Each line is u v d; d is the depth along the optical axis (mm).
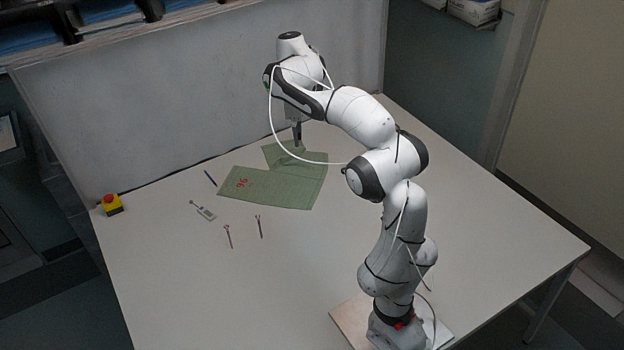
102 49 1656
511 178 2729
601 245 2366
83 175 1906
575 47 2072
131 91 1802
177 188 2056
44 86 1620
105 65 1695
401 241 1140
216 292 1658
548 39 2171
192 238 1844
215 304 1622
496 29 2271
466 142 2784
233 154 2212
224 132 2157
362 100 1104
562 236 1780
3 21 1917
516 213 1874
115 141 1884
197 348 1507
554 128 2334
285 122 2327
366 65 2416
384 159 1074
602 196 2250
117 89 1771
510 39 2215
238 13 1853
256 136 2266
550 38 2160
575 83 2140
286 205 1949
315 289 1650
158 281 1702
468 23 2209
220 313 1596
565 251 1729
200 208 1938
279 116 2286
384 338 1450
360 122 1081
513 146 2617
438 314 1561
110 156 1913
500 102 2422
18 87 1547
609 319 2338
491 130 2557
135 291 1674
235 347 1504
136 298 1653
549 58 2205
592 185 2274
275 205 1952
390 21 2962
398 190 1089
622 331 2290
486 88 2477
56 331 2408
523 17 2108
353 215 1899
